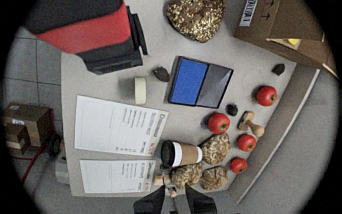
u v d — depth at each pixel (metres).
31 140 0.994
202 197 0.191
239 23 0.308
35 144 1.015
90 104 0.316
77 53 0.110
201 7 0.248
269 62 0.378
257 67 0.376
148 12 0.269
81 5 0.058
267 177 0.465
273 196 0.428
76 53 0.110
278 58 0.380
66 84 0.288
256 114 0.450
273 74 0.399
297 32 0.172
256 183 0.501
